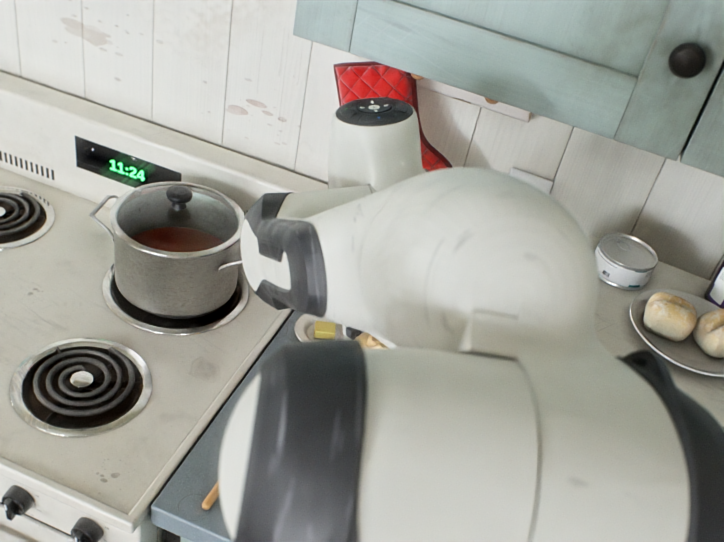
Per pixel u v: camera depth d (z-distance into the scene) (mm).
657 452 299
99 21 1340
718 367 991
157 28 1311
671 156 831
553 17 797
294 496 269
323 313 497
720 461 304
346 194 659
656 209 1206
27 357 1165
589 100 826
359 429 273
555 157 1213
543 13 798
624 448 294
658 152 833
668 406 318
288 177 1359
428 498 272
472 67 848
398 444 276
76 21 1355
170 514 1012
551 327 336
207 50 1304
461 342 340
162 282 1218
